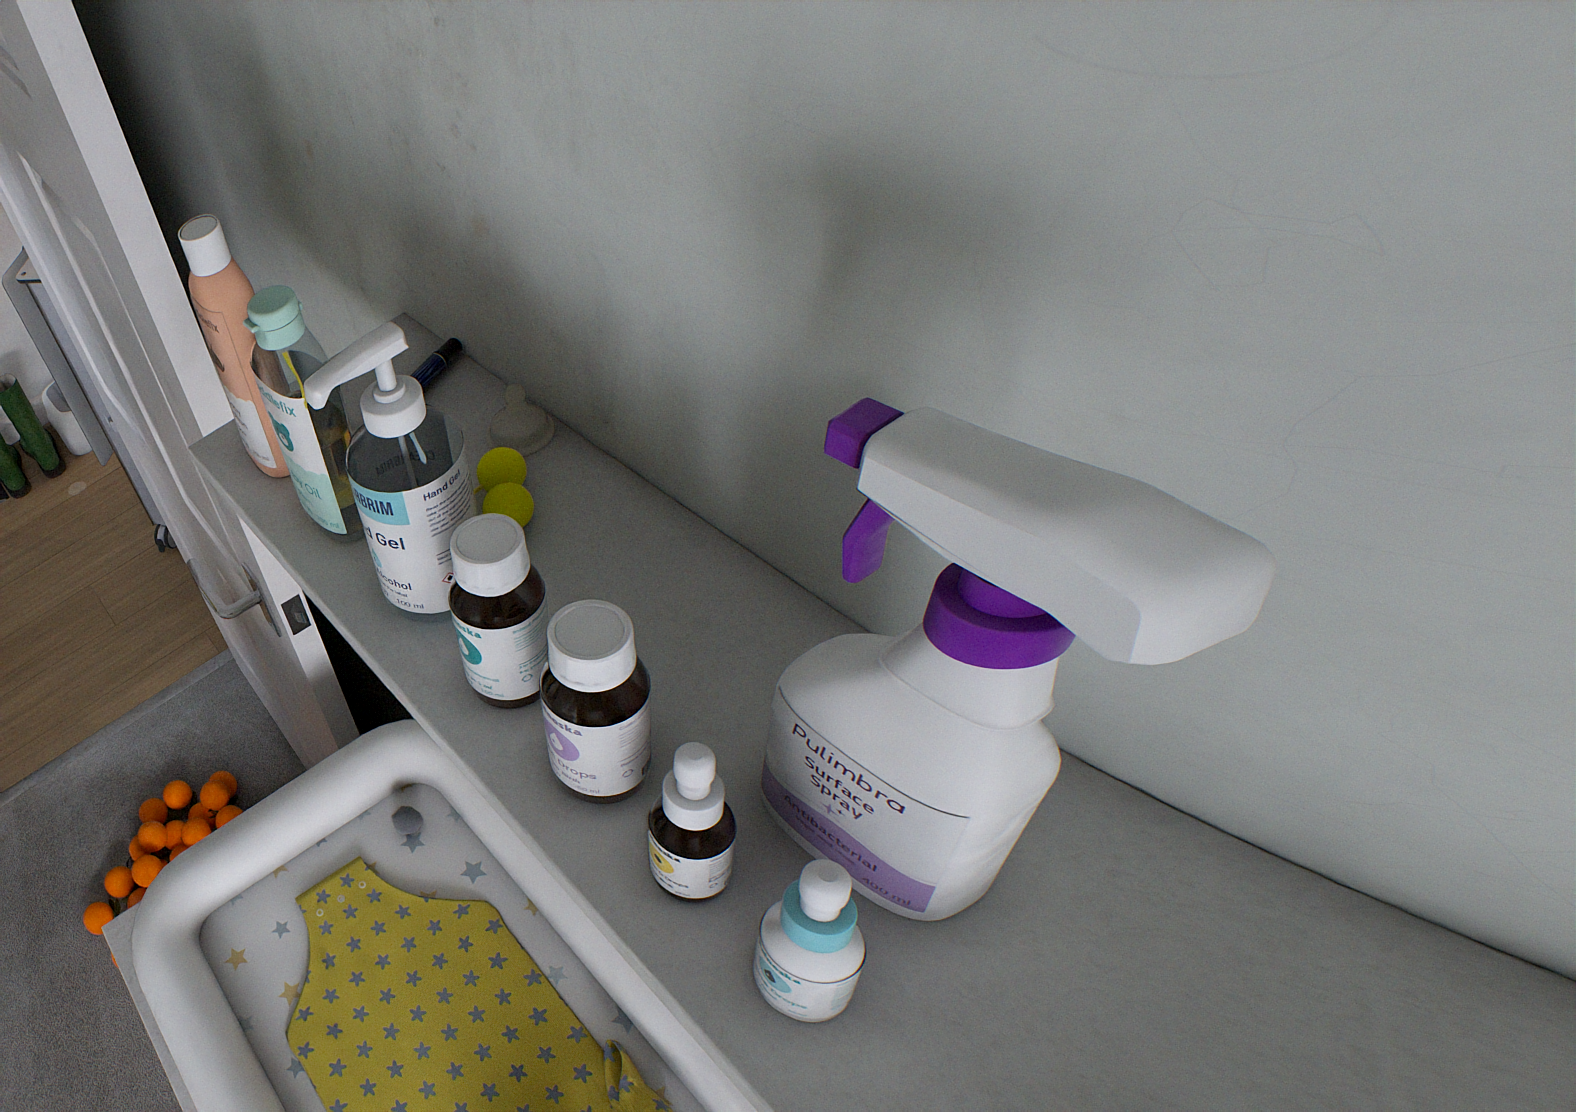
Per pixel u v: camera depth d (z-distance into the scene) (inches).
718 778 16.56
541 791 20.66
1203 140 12.52
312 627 48.57
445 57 22.37
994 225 14.19
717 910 18.29
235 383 26.48
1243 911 16.58
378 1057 38.75
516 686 21.25
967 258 14.65
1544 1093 15.40
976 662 12.79
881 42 14.20
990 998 16.47
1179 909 16.69
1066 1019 16.16
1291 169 12.28
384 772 44.61
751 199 17.09
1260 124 12.25
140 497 107.41
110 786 95.71
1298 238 12.49
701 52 16.47
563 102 19.80
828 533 19.96
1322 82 11.94
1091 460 14.92
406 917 41.56
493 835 41.39
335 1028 39.86
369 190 29.03
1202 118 12.46
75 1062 80.85
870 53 14.36
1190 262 13.05
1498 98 11.54
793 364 18.28
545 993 38.24
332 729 54.45
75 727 101.47
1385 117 11.85
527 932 39.89
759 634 21.20
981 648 12.59
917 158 14.51
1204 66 12.30
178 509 65.77
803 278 17.05
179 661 102.24
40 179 44.49
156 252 33.60
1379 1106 15.39
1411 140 11.84
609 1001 37.53
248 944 43.26
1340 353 12.79
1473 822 15.15
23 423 120.31
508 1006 38.35
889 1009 16.70
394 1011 39.55
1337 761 15.48
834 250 16.26
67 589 114.01
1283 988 16.06
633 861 19.26
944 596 12.72
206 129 38.09
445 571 22.56
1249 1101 15.48
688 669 21.23
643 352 21.90
